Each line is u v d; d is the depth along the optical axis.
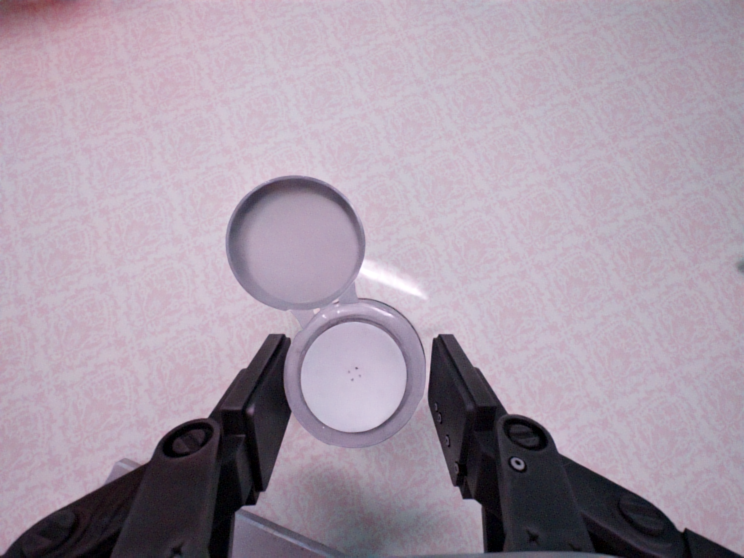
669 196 0.243
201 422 0.067
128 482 0.058
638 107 0.259
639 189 0.244
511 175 0.243
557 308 0.222
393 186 0.239
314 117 0.250
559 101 0.259
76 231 0.226
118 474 0.187
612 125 0.255
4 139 0.240
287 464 0.198
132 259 0.223
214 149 0.242
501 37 0.271
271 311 0.217
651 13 0.280
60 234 0.225
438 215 0.235
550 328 0.219
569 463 0.065
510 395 0.209
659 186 0.245
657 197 0.242
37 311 0.214
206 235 0.228
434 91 0.258
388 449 0.201
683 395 0.212
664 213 0.240
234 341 0.213
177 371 0.208
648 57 0.270
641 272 0.230
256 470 0.075
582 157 0.248
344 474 0.197
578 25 0.276
